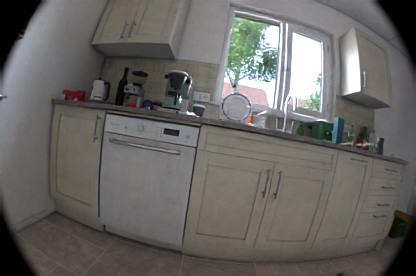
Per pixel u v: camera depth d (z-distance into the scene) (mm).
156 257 1080
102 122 1095
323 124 1433
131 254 1038
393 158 1041
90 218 1189
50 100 1042
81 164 1115
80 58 1268
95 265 807
